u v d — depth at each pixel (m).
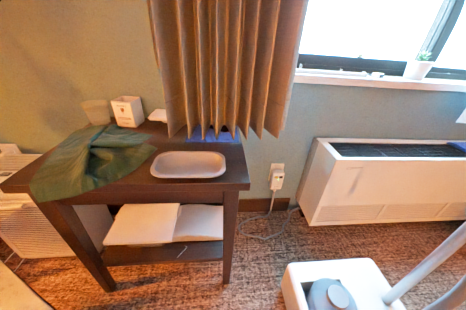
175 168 0.495
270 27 0.427
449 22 0.794
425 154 0.820
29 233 0.736
